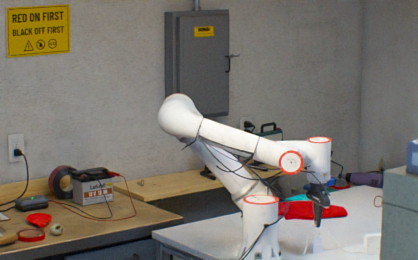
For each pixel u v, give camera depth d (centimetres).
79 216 359.4
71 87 392.9
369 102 499.0
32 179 387.6
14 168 381.6
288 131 473.8
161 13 415.6
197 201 444.0
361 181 459.6
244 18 445.3
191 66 417.5
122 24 403.9
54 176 379.4
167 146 428.5
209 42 421.8
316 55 478.2
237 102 450.3
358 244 326.1
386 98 488.8
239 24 444.0
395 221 132.0
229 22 440.1
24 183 383.1
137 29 409.0
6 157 378.5
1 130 375.3
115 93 406.9
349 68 494.7
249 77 452.6
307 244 311.8
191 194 441.2
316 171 309.4
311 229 346.0
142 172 422.0
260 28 452.4
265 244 301.9
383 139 493.8
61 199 384.1
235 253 318.5
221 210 454.1
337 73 489.6
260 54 454.8
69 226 345.9
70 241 329.4
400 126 483.1
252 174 428.8
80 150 400.2
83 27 392.1
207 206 448.3
